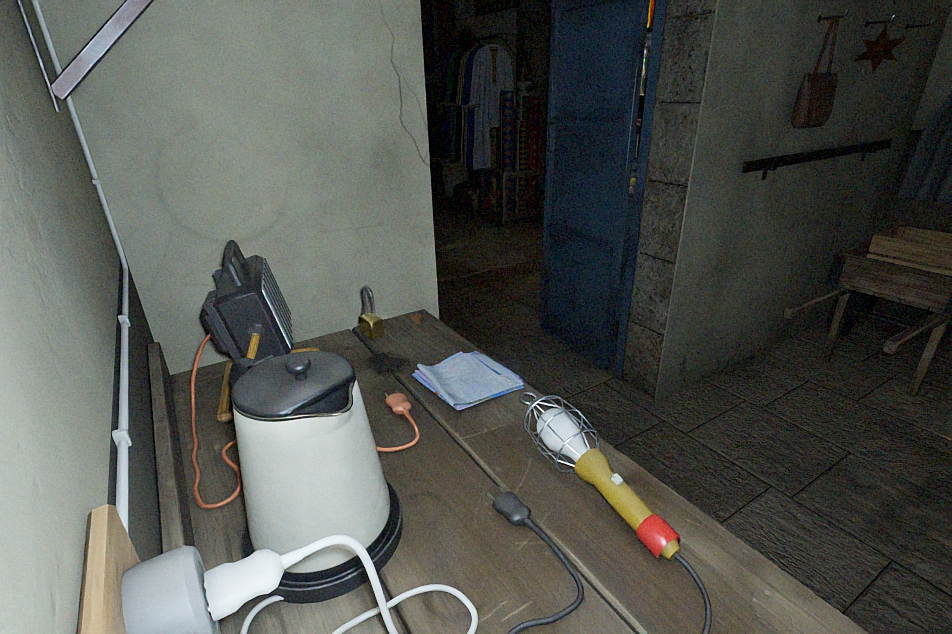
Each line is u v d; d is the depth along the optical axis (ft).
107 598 0.831
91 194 2.529
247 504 1.676
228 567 1.032
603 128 7.140
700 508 5.671
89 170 2.735
